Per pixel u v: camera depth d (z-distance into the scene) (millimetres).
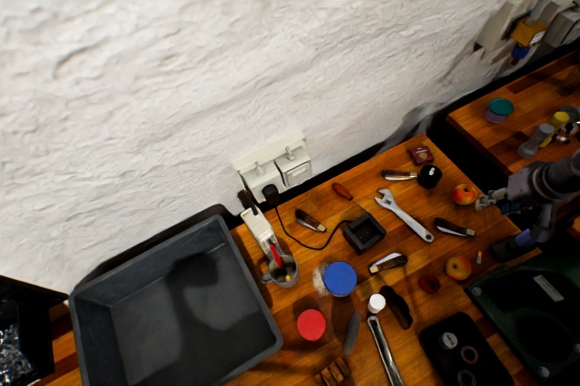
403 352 734
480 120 1033
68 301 750
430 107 1118
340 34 565
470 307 766
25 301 709
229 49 465
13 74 325
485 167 1046
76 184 556
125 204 699
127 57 374
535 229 516
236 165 767
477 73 1087
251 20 432
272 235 776
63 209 609
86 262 819
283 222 929
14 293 672
